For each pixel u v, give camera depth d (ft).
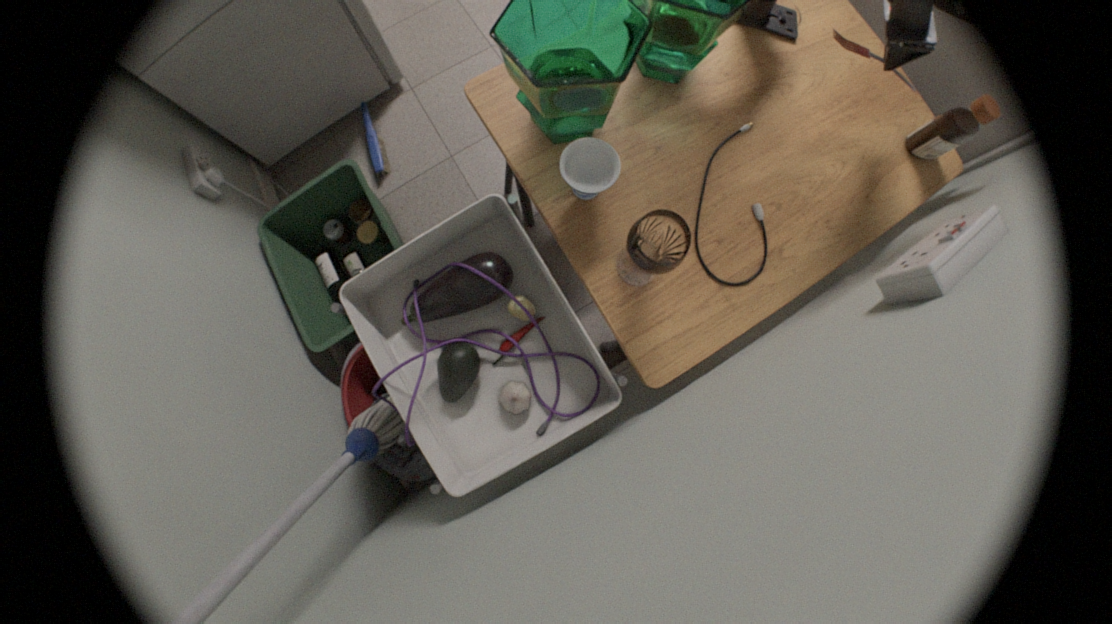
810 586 0.518
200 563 1.543
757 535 0.716
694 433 1.443
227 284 2.965
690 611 0.623
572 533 1.210
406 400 2.158
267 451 2.497
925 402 0.724
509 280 2.216
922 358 0.880
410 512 2.997
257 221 3.939
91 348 1.505
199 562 1.541
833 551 0.553
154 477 1.559
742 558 0.679
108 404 1.483
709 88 2.172
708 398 1.727
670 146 2.141
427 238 2.143
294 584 2.031
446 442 2.326
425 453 2.002
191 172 2.978
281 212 3.719
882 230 2.113
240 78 3.185
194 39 2.523
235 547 1.805
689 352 2.058
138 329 1.877
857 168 2.142
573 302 4.517
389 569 1.787
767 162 2.138
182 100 2.937
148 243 2.220
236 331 2.817
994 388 0.592
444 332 2.377
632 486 1.312
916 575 0.408
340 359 4.206
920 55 1.564
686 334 2.064
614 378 2.089
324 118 4.398
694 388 2.009
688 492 1.055
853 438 0.801
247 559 1.287
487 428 2.337
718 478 1.029
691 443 1.371
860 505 0.606
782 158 2.141
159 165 2.611
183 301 2.367
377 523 3.237
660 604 0.685
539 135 2.143
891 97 2.187
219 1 2.389
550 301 2.392
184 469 1.767
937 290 1.101
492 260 2.170
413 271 2.404
